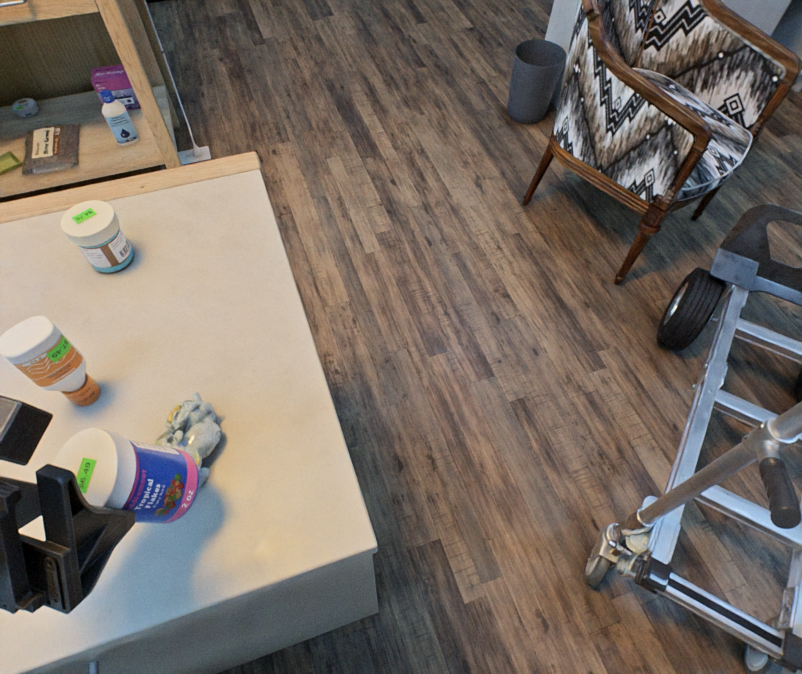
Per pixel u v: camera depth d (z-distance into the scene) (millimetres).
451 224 1996
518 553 1354
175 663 837
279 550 504
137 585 487
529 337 1718
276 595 666
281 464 551
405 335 1720
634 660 1227
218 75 2530
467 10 2885
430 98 2438
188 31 2749
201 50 2650
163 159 1880
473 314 1767
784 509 613
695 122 1334
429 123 2335
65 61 2023
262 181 791
